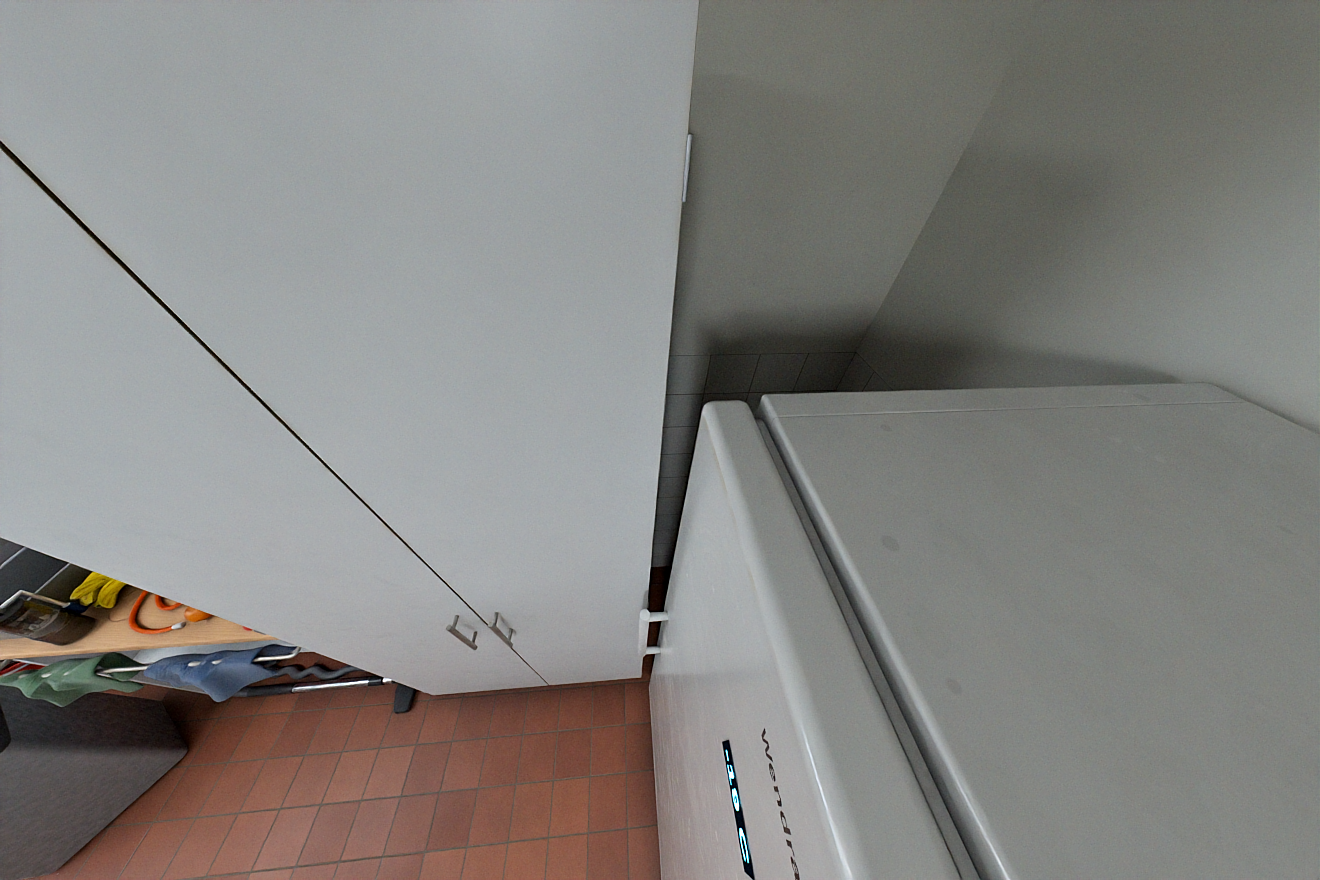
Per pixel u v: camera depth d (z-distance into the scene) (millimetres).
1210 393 378
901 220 778
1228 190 397
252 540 525
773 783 207
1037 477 286
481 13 182
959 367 718
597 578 725
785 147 668
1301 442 325
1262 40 373
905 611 207
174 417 352
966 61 602
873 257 832
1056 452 307
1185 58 423
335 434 385
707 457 342
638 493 511
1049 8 552
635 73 202
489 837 1278
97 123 200
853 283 875
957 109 647
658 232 263
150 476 410
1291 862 141
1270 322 374
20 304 266
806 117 639
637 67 200
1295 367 361
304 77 193
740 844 274
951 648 194
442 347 318
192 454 390
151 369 312
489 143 219
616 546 628
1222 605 214
